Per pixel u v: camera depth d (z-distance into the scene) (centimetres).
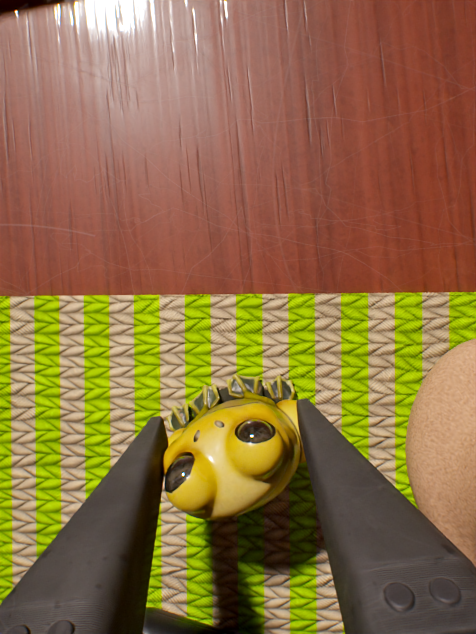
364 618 7.5
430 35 16.8
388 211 17.0
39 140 17.8
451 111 16.8
